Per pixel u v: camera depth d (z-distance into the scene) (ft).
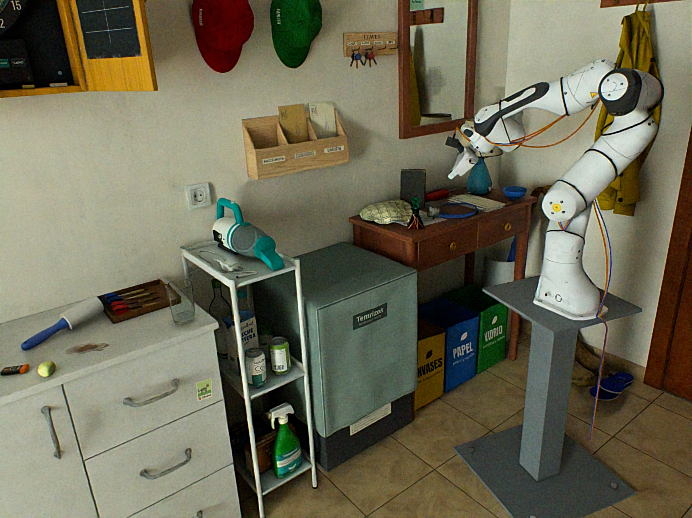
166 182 5.566
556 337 5.518
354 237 7.228
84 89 4.636
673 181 6.924
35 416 4.046
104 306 5.012
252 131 5.988
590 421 7.191
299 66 6.172
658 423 7.094
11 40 4.334
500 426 7.177
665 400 7.536
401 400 6.740
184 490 5.078
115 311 4.924
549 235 5.295
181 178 5.654
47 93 4.474
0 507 4.062
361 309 5.808
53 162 4.874
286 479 5.955
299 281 5.333
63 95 4.784
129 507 4.757
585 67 4.845
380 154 7.290
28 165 4.758
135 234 5.509
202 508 5.269
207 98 5.602
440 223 6.724
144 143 5.327
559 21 7.588
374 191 7.399
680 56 6.507
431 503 6.016
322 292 5.663
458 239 6.891
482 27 7.871
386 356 6.235
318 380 5.709
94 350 4.389
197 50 5.409
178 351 4.652
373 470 6.528
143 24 4.031
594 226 7.945
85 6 4.304
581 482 6.150
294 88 6.207
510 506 5.876
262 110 6.028
